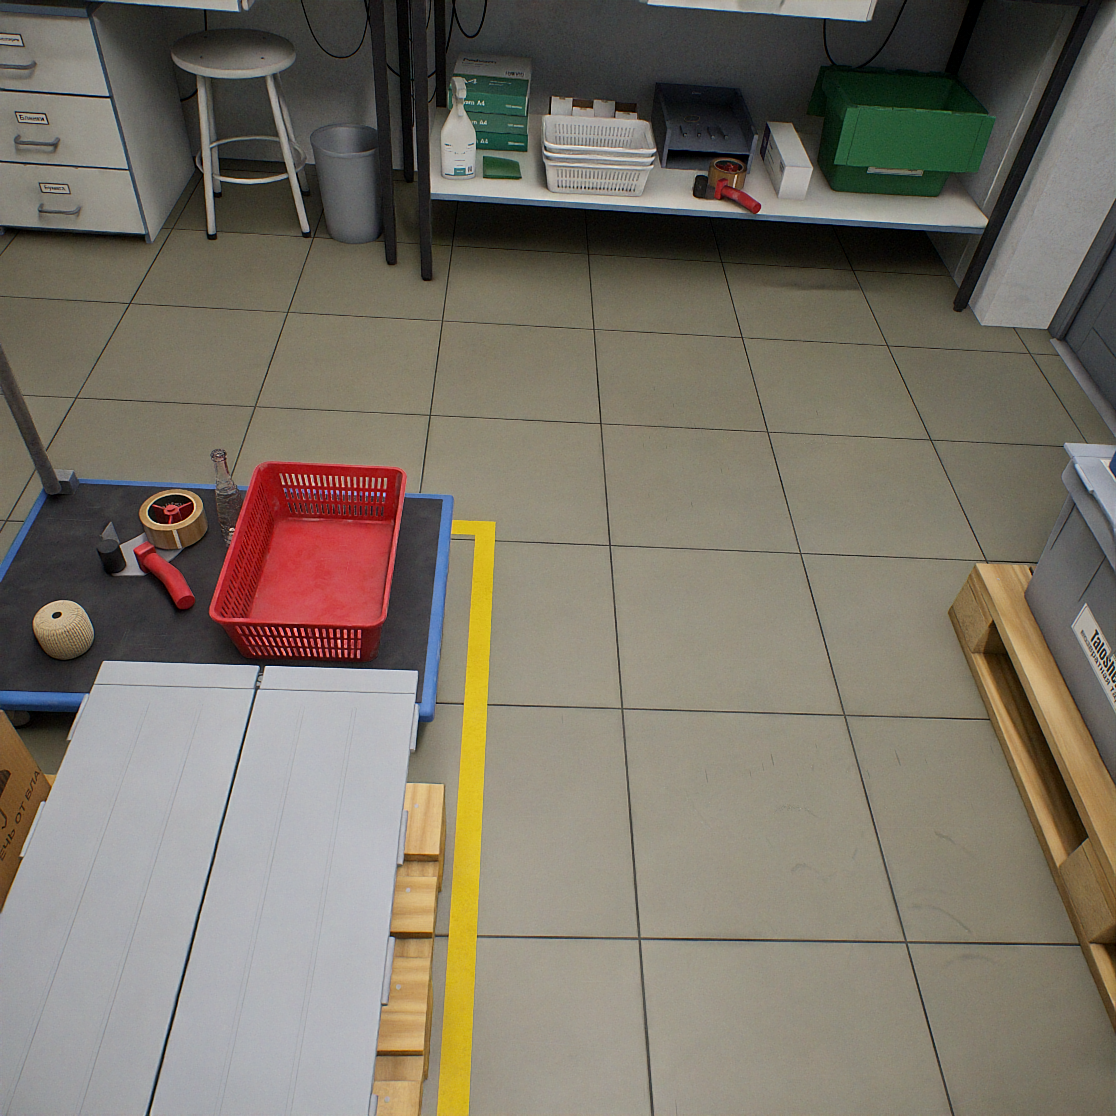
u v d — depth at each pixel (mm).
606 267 2688
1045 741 1619
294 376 2220
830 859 1459
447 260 2649
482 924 1348
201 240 2625
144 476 1944
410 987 1145
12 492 1883
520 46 2767
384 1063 1104
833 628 1793
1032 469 2182
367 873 933
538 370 2310
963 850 1487
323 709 1063
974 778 1582
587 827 1466
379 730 1049
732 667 1709
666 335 2463
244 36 2482
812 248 2862
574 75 2829
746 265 2757
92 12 2178
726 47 2778
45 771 1464
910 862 1466
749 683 1686
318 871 931
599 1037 1254
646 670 1689
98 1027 818
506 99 2510
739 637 1760
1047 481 2155
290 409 2133
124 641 1466
